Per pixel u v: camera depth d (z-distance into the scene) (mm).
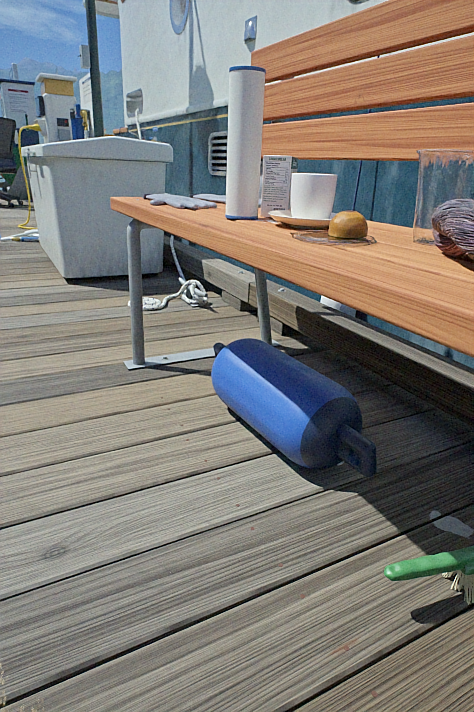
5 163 5302
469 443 1041
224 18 2418
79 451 951
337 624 613
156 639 592
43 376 1270
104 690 524
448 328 361
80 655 560
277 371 949
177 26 2936
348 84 973
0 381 1237
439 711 519
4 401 1132
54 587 647
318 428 837
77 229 2125
